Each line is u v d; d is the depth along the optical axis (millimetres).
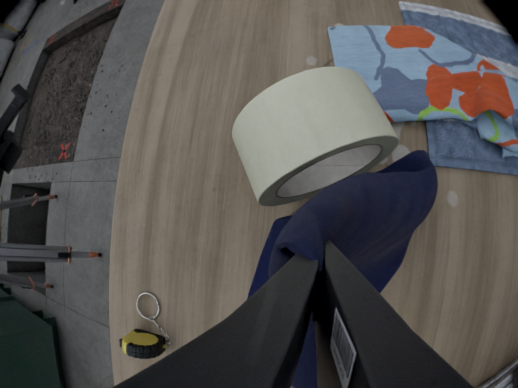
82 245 1479
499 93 158
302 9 255
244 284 257
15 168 1870
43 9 2288
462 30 193
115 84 1493
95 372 1429
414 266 213
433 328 203
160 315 282
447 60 197
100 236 1433
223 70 277
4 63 2308
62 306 1534
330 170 225
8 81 2257
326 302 54
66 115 1812
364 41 232
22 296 1732
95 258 1439
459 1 194
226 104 273
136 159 302
